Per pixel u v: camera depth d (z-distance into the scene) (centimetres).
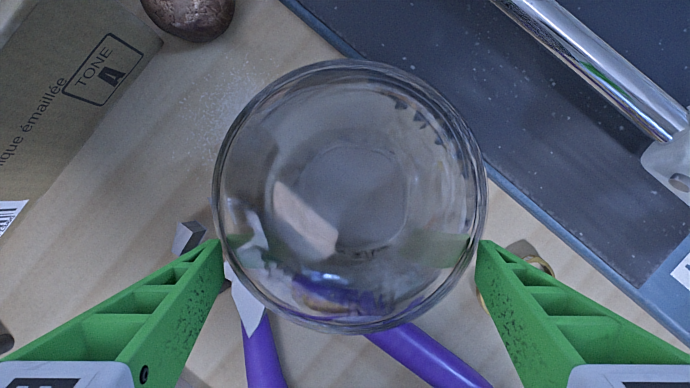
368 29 22.4
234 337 25.3
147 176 25.4
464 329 24.7
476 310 24.6
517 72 22.0
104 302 10.7
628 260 21.9
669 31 21.7
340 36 22.5
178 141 25.3
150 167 25.4
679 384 7.9
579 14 21.9
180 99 25.3
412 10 22.3
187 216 25.3
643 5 21.7
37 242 25.8
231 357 25.3
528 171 22.1
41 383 8.0
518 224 24.5
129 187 25.5
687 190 16.0
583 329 9.8
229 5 23.2
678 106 15.9
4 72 17.6
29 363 8.5
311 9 22.5
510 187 22.5
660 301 22.1
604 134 21.9
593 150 21.9
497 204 24.5
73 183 25.6
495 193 24.5
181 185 25.3
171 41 25.3
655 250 21.8
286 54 25.0
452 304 24.7
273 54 25.0
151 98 25.4
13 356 8.7
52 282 25.8
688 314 22.1
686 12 21.6
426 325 24.8
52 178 25.1
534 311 10.3
